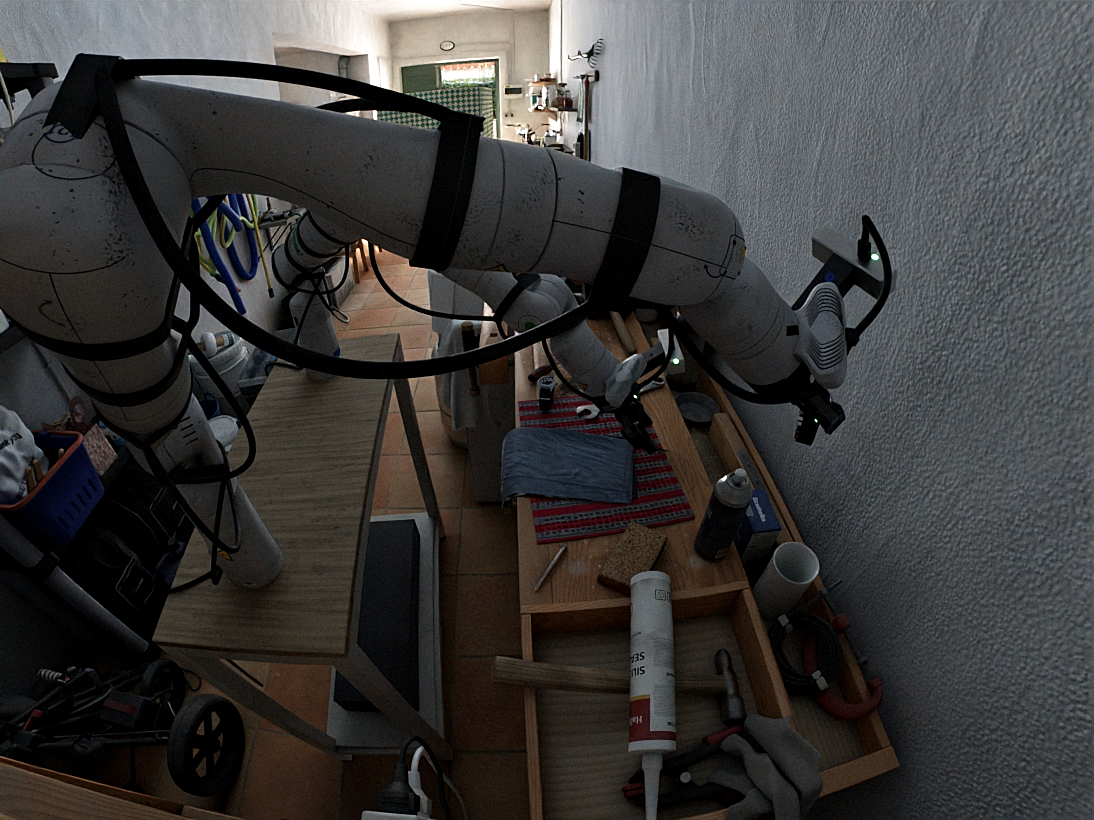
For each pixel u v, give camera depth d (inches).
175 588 21.68
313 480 30.41
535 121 242.44
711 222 8.83
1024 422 11.80
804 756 13.70
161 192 5.38
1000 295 12.59
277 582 23.50
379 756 40.85
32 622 36.21
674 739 14.78
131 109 4.69
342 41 142.07
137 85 4.78
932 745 13.88
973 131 12.11
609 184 8.32
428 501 61.54
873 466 21.45
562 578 25.44
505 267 8.88
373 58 182.24
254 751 38.61
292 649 20.22
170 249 4.95
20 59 31.85
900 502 19.03
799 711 19.28
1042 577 10.49
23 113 3.83
